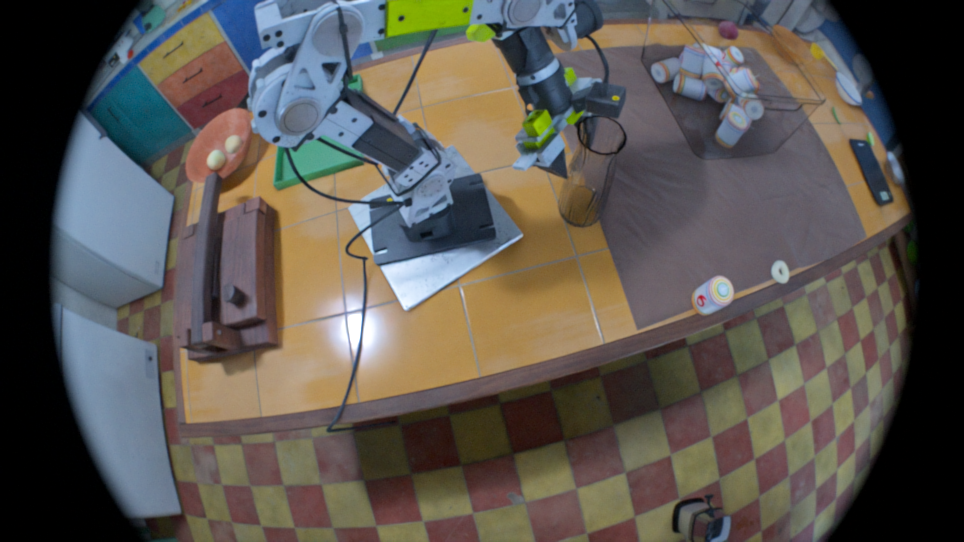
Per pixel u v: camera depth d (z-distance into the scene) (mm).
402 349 588
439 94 760
